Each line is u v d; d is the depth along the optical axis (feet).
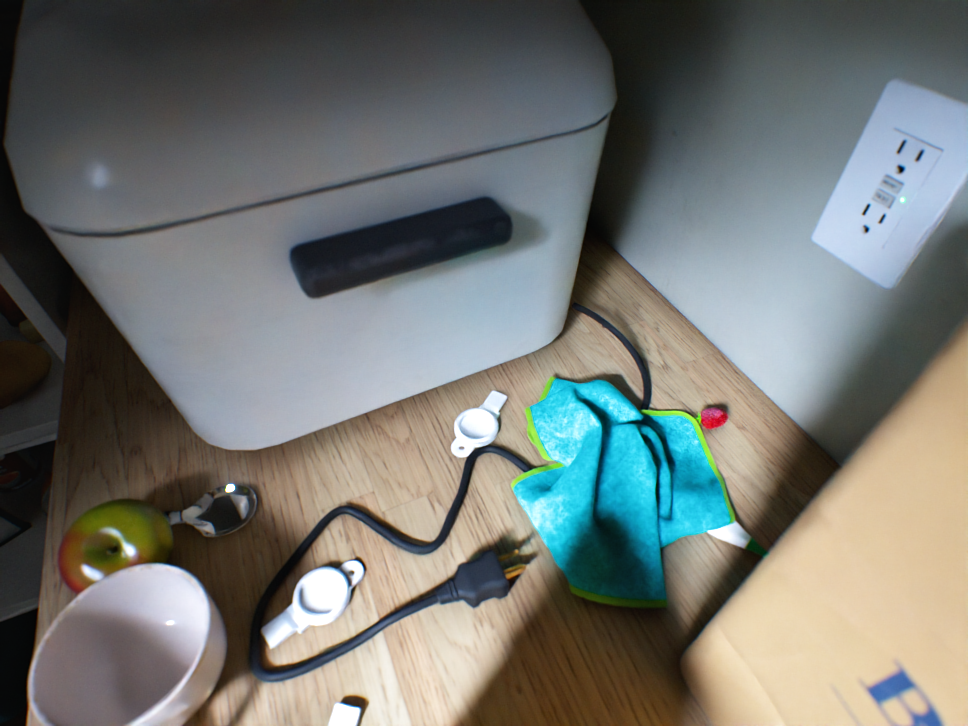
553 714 1.108
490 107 1.097
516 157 1.192
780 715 0.858
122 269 1.003
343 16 0.979
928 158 1.082
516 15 1.077
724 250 1.673
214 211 0.981
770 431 1.584
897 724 0.640
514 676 1.155
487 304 1.474
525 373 1.741
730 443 1.556
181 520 1.364
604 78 1.204
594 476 1.344
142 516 1.236
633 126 1.887
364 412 1.558
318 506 1.426
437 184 1.150
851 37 1.163
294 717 1.106
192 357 1.185
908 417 0.526
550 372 1.743
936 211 1.099
